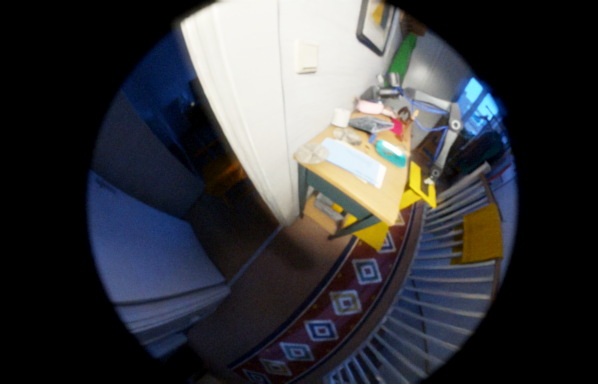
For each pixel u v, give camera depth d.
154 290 0.202
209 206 1.132
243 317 0.706
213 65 0.069
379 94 0.362
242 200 1.171
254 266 0.921
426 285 0.978
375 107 0.501
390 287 0.823
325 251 0.993
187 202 1.045
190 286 0.445
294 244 1.015
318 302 0.803
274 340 0.621
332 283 0.873
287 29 0.073
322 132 0.433
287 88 0.194
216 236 1.006
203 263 0.756
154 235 0.432
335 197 0.453
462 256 0.340
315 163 0.362
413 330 0.329
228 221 1.075
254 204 1.157
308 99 0.268
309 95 0.258
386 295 0.792
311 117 0.341
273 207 0.616
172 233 0.645
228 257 0.934
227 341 0.549
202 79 0.086
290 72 0.164
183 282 0.419
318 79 0.229
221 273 0.865
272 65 0.119
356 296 0.813
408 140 0.480
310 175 0.454
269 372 0.407
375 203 0.312
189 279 0.484
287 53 0.121
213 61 0.063
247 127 0.184
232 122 0.173
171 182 0.759
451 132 0.208
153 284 0.219
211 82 0.097
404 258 0.935
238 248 0.976
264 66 0.113
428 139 1.345
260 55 0.092
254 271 0.902
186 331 0.474
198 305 0.402
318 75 0.217
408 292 1.213
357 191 0.326
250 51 0.078
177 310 0.253
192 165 1.281
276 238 1.031
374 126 0.372
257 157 0.263
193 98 1.504
